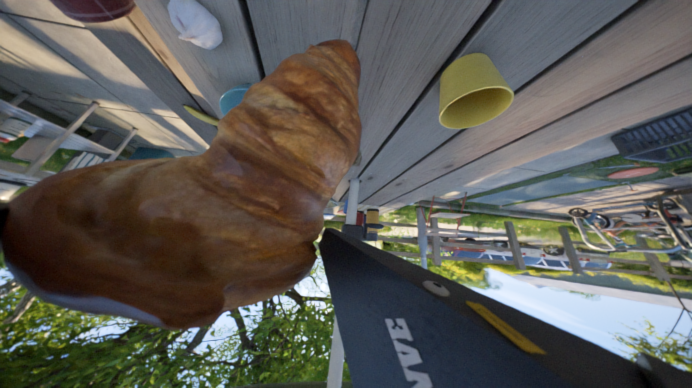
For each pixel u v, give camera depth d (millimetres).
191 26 194
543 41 208
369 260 54
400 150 465
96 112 1349
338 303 59
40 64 969
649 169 1452
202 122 794
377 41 222
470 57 222
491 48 220
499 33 204
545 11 183
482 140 397
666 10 175
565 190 2062
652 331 4026
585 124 327
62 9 324
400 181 680
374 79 273
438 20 197
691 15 177
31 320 3560
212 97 337
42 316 3691
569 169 1593
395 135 405
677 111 931
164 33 234
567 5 178
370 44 226
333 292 62
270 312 2655
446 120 255
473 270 14962
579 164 1505
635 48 208
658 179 1631
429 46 223
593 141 1210
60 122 1475
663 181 1674
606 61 223
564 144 387
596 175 1658
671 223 1716
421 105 315
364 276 54
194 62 270
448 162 506
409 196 863
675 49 205
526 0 176
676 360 3456
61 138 1098
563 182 1857
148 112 1297
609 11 179
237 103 326
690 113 902
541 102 289
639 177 1635
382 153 487
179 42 243
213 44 218
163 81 591
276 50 243
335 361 476
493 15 190
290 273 51
